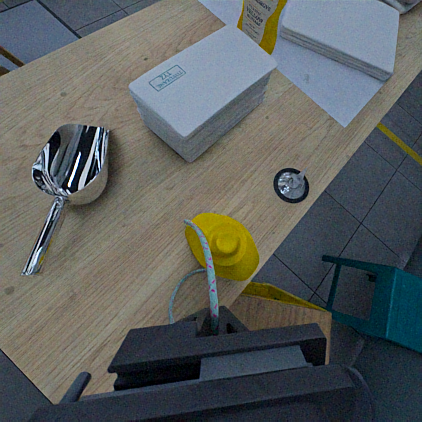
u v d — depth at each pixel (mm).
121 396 59
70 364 254
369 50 475
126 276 290
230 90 304
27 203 292
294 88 440
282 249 1128
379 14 518
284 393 57
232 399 56
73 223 296
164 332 80
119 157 333
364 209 1292
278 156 388
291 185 362
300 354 70
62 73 353
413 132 1552
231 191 352
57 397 244
